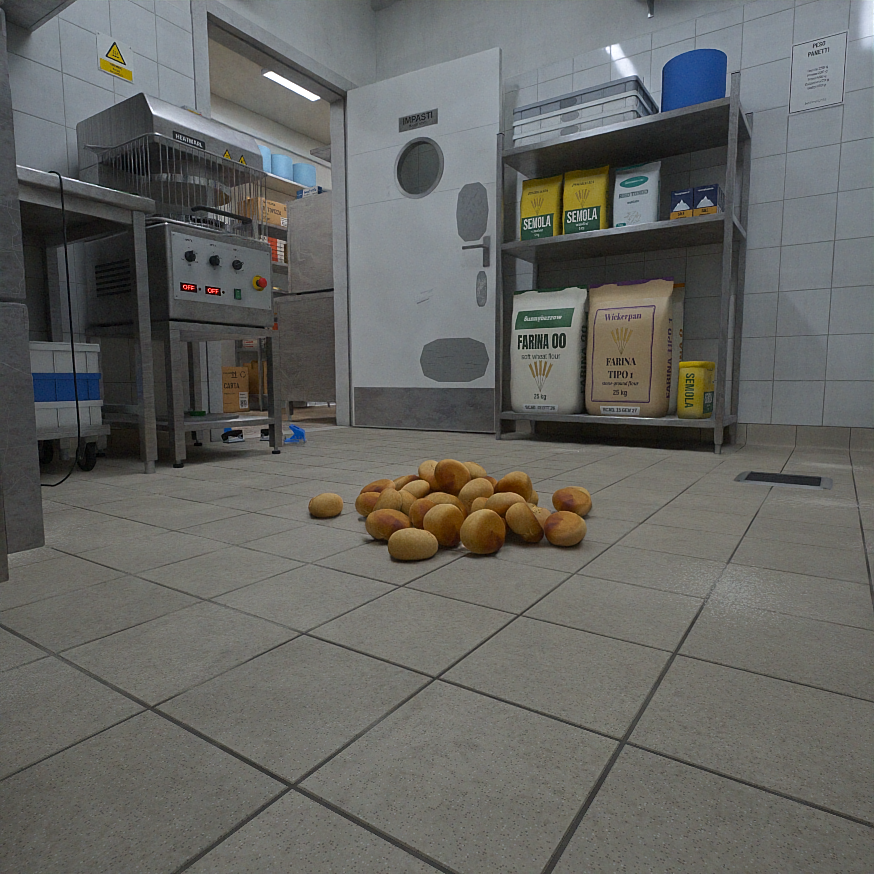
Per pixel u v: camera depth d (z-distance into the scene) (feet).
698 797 1.504
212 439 9.709
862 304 8.303
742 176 8.834
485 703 1.937
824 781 1.563
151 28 8.529
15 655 2.279
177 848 1.344
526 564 3.380
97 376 6.577
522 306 9.819
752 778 1.575
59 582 3.090
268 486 5.791
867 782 1.558
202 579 3.133
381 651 2.307
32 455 1.712
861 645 2.348
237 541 3.854
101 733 1.779
